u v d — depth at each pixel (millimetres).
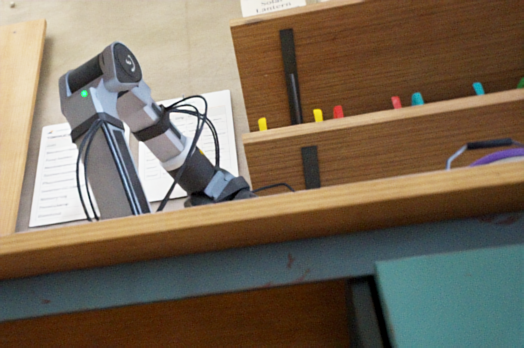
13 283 533
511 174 466
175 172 1015
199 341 609
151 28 1905
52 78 1858
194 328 594
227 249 511
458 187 468
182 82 1740
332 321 587
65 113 885
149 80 1771
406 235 488
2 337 600
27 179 1638
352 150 1164
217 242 507
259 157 1173
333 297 561
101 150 850
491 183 465
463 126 1127
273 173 1202
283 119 1529
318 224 493
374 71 1435
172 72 1772
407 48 1395
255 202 495
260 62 1414
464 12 1336
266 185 1225
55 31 1991
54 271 531
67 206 1550
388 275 451
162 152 1007
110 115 859
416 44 1388
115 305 501
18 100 1759
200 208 502
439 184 473
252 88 1464
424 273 447
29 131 1694
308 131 1136
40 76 1874
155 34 1885
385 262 457
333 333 601
